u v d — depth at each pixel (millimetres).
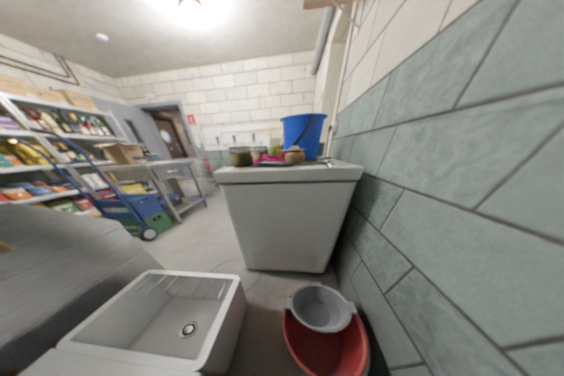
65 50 2048
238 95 2786
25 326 473
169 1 1473
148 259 876
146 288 743
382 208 529
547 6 194
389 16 538
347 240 839
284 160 758
